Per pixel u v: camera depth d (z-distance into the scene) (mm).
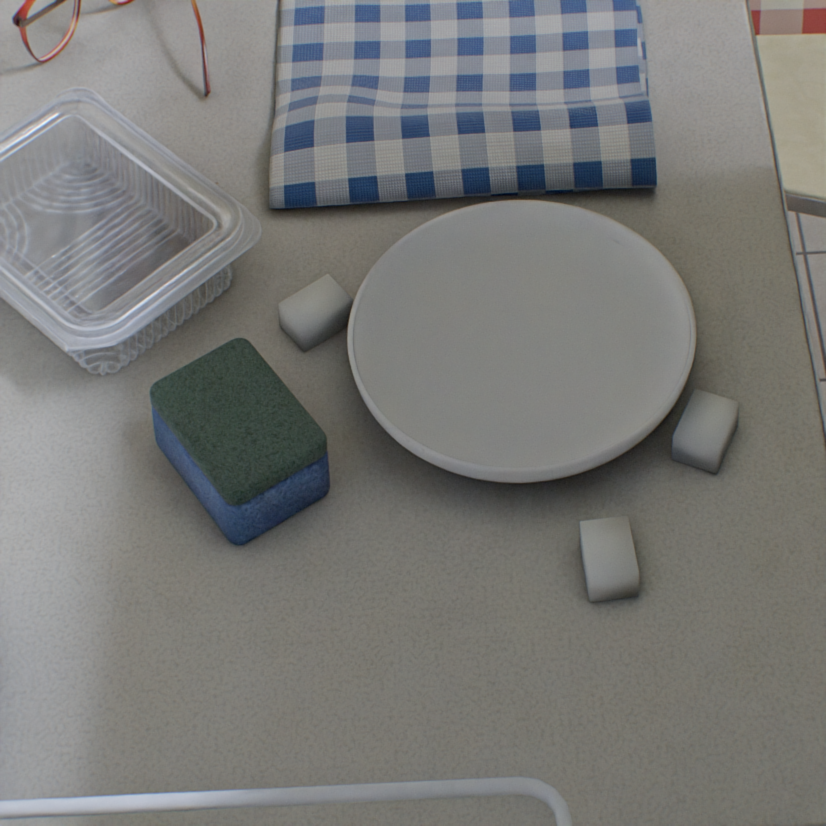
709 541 1209
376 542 1220
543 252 1357
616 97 1449
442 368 1295
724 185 1407
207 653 1174
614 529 1197
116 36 1544
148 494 1253
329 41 1519
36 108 1494
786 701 1135
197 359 1273
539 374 1288
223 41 1534
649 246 1333
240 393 1253
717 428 1244
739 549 1204
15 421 1297
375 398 1274
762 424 1266
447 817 1097
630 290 1330
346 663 1165
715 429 1243
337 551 1217
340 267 1373
